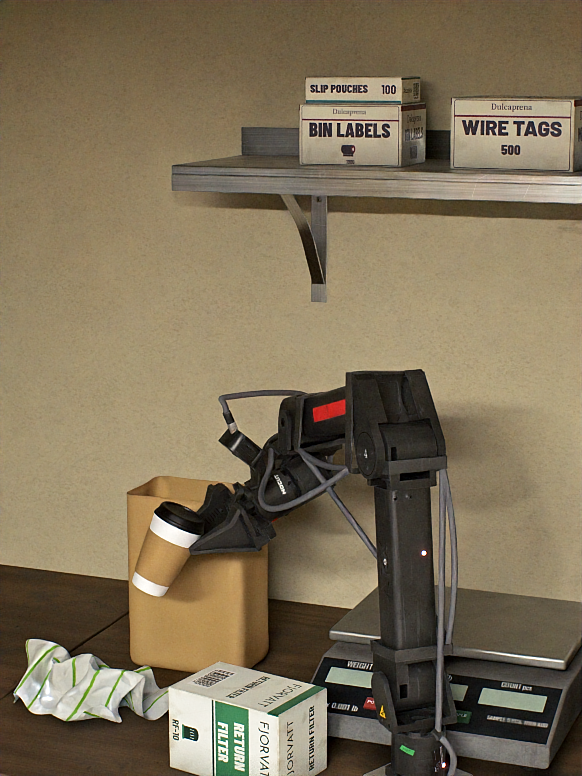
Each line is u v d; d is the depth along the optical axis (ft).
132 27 8.017
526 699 6.384
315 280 7.873
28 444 8.677
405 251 7.718
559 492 7.660
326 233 7.829
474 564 7.881
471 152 6.866
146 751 6.482
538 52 7.318
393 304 7.788
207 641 7.241
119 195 8.211
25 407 8.642
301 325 7.981
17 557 8.835
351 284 7.847
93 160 8.228
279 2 7.718
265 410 8.135
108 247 8.288
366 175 6.885
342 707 6.503
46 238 8.409
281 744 6.030
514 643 6.608
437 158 7.558
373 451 5.943
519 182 6.653
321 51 7.687
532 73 7.345
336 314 7.904
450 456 7.824
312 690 6.230
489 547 7.837
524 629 6.768
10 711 6.877
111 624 7.955
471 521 7.846
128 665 7.396
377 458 5.922
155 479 7.542
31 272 8.478
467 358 7.703
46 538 8.745
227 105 7.910
